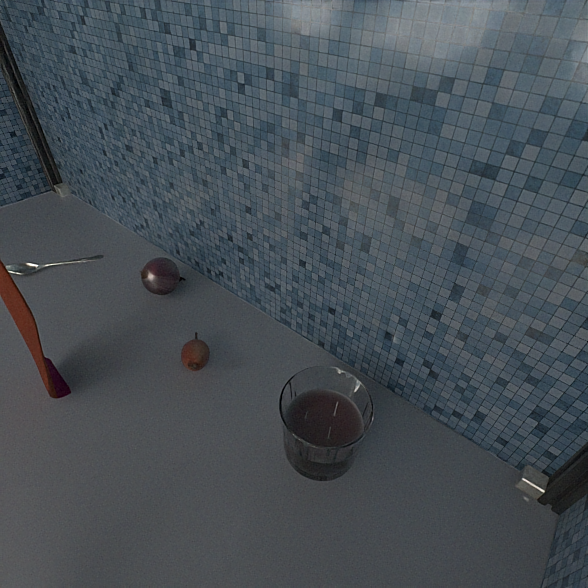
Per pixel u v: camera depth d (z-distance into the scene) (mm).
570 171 345
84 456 559
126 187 900
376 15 381
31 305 786
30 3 763
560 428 486
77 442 574
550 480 526
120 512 506
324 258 601
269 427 604
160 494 524
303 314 711
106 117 799
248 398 642
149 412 616
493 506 529
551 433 499
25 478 533
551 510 528
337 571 466
